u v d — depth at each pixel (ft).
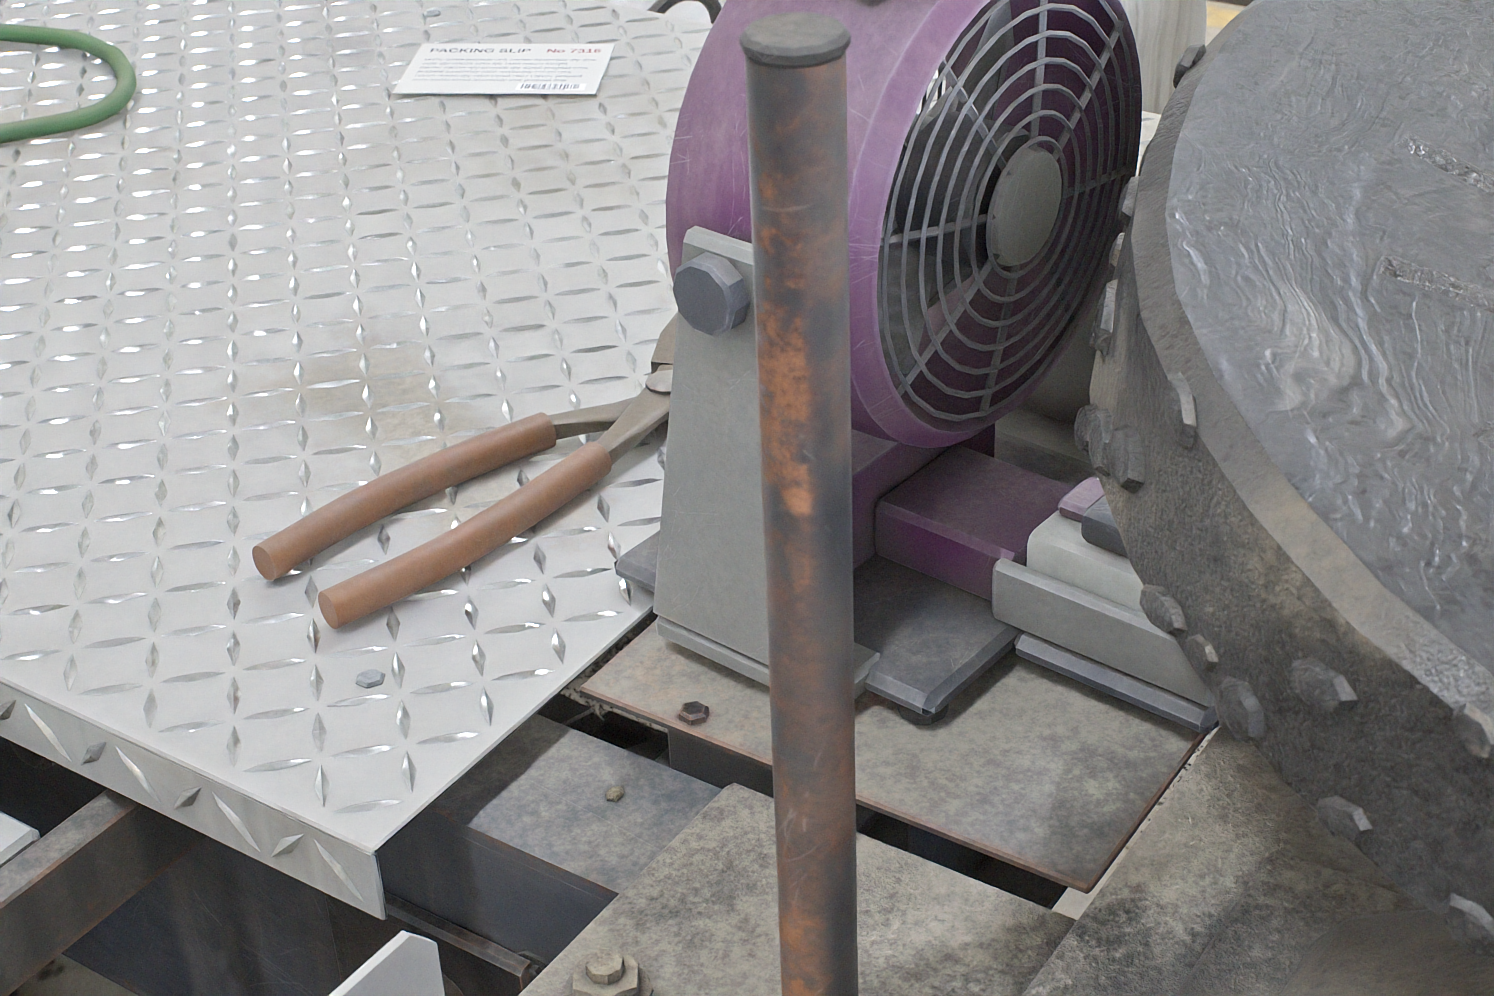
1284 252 2.862
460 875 3.604
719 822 3.448
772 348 2.440
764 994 3.130
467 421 4.436
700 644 3.682
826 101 2.278
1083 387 4.145
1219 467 2.547
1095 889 8.148
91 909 3.756
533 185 5.402
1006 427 4.213
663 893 3.315
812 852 2.830
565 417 4.317
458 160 5.547
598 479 4.182
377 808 3.427
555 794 3.582
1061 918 3.240
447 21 6.404
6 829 3.711
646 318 4.787
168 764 3.568
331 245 5.153
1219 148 3.052
